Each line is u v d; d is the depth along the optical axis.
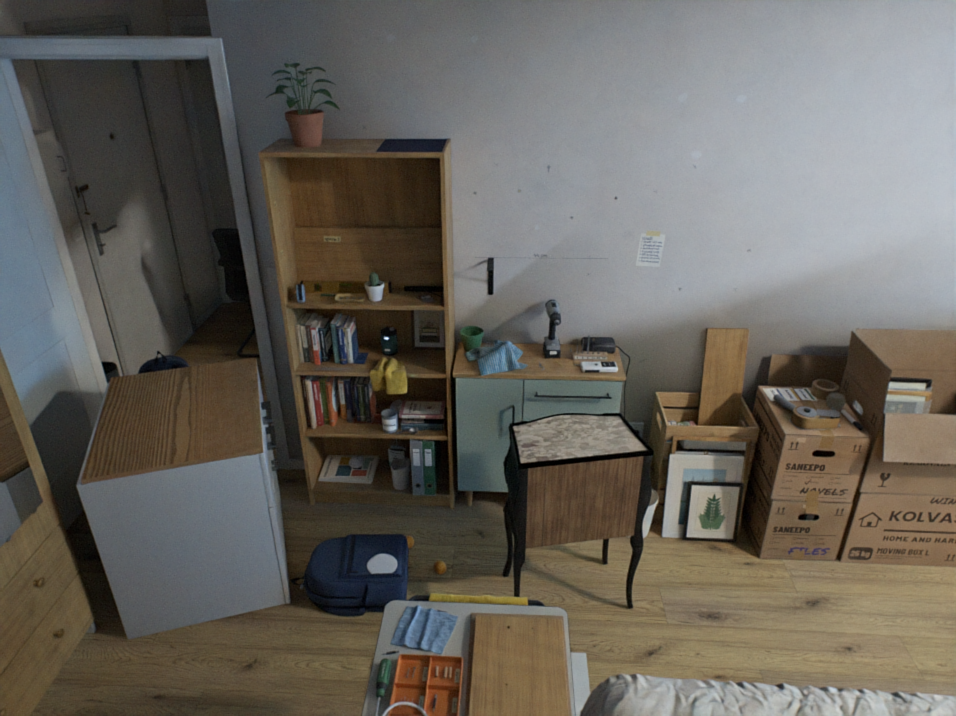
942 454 2.798
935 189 2.945
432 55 2.831
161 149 4.857
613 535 2.733
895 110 2.815
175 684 2.671
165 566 2.749
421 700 1.749
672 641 2.809
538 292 3.272
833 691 1.969
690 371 3.410
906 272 3.114
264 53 2.871
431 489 3.463
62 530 2.637
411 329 3.345
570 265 3.200
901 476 2.942
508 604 2.051
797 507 3.054
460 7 2.744
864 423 2.965
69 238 3.879
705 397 3.372
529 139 2.956
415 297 3.109
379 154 2.730
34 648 2.503
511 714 1.693
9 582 2.371
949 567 3.147
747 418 3.279
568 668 1.828
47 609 2.566
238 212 3.177
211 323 5.513
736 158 2.937
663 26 2.729
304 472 3.810
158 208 4.827
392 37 2.810
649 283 3.215
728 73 2.790
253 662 2.750
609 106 2.875
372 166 3.033
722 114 2.861
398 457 3.614
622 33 2.749
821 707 1.910
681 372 3.416
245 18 2.815
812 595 3.010
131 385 3.071
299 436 3.745
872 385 2.893
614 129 2.915
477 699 1.729
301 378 3.294
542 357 3.254
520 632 1.903
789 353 3.331
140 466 2.551
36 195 3.167
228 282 4.830
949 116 2.813
